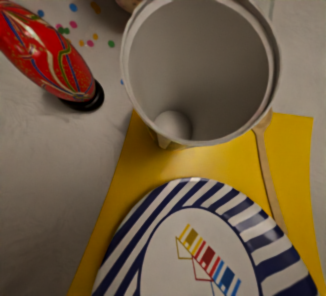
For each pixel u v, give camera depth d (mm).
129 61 66
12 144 138
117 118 152
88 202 135
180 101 136
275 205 150
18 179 134
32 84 149
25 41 93
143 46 75
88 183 138
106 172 141
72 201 134
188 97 128
